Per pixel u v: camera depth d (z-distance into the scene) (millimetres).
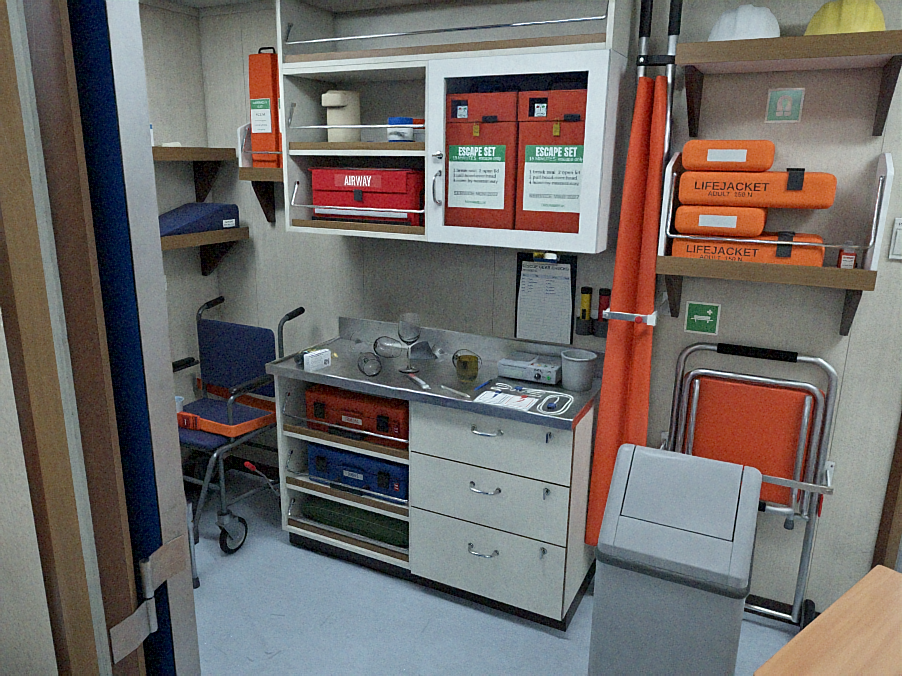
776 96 2075
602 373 2502
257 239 3144
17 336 695
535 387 2404
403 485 2591
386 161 2726
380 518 2695
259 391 2994
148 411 836
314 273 3037
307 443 2885
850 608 1454
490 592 2394
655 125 2023
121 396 860
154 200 798
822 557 2315
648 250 2113
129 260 789
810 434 2204
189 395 3245
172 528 890
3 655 896
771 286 2201
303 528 2797
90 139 782
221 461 2671
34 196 652
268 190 3003
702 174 1955
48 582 775
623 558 1689
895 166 1980
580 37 1983
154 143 2891
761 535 2393
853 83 1982
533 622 2407
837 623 1407
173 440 871
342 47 2702
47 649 839
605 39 1953
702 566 1606
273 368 2591
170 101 2937
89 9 733
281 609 2463
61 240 688
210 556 2783
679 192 1996
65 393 703
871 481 2194
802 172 1855
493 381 2464
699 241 1999
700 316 2320
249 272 3211
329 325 3063
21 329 689
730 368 2315
